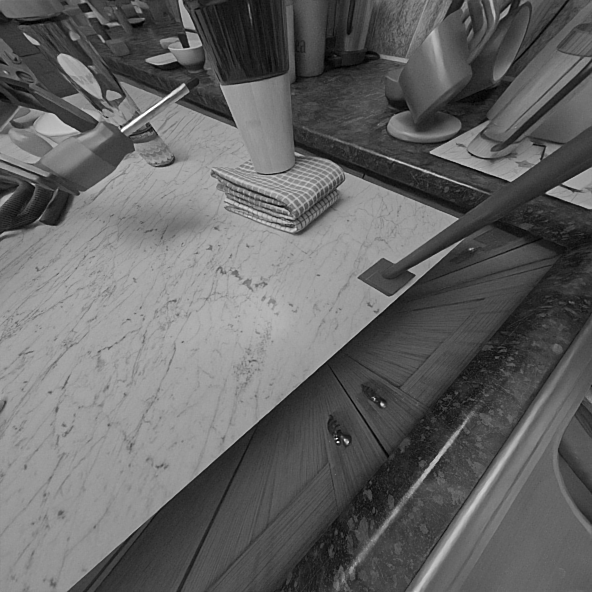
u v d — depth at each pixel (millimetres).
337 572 114
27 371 192
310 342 196
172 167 351
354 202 290
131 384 183
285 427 421
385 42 486
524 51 370
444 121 315
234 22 114
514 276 310
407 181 315
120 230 280
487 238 323
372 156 318
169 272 242
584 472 188
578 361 153
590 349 157
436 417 160
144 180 335
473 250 334
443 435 143
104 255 259
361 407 279
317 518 173
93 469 155
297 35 403
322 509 177
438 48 218
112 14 830
